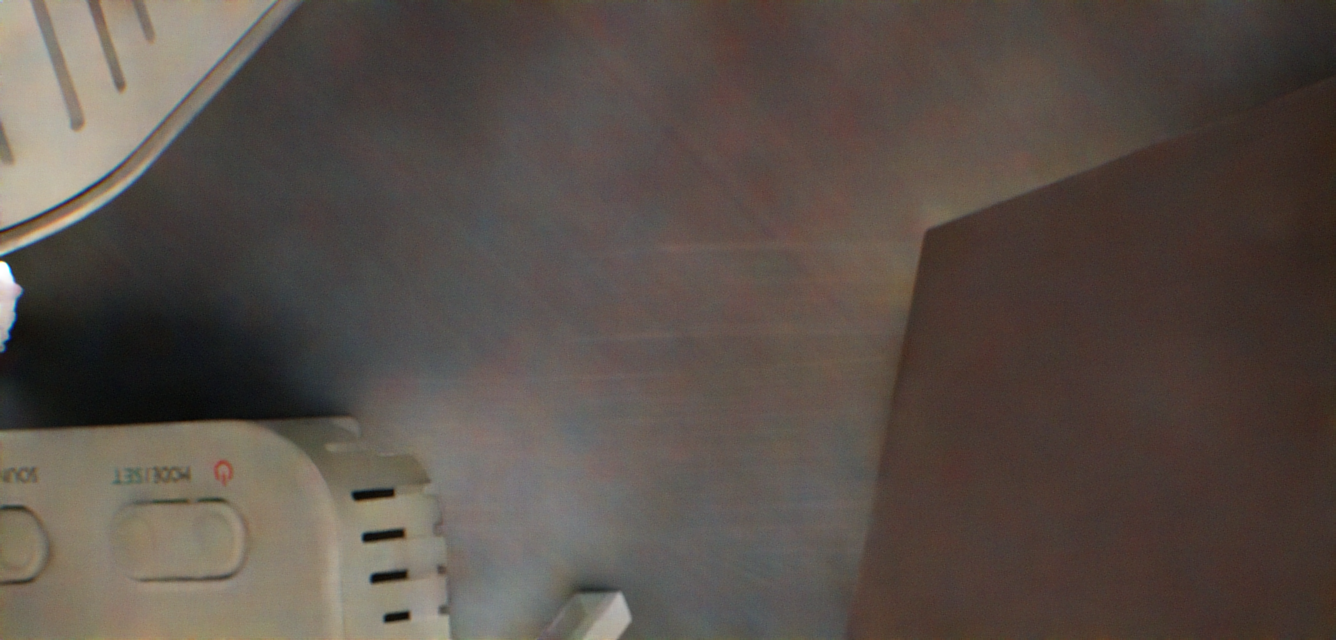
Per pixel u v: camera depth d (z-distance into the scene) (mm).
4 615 654
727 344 588
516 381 619
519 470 654
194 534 627
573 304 587
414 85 533
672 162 537
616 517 664
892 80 502
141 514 633
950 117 507
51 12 348
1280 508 57
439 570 707
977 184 523
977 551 60
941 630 58
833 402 600
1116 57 484
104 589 641
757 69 507
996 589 59
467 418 638
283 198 576
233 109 552
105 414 672
